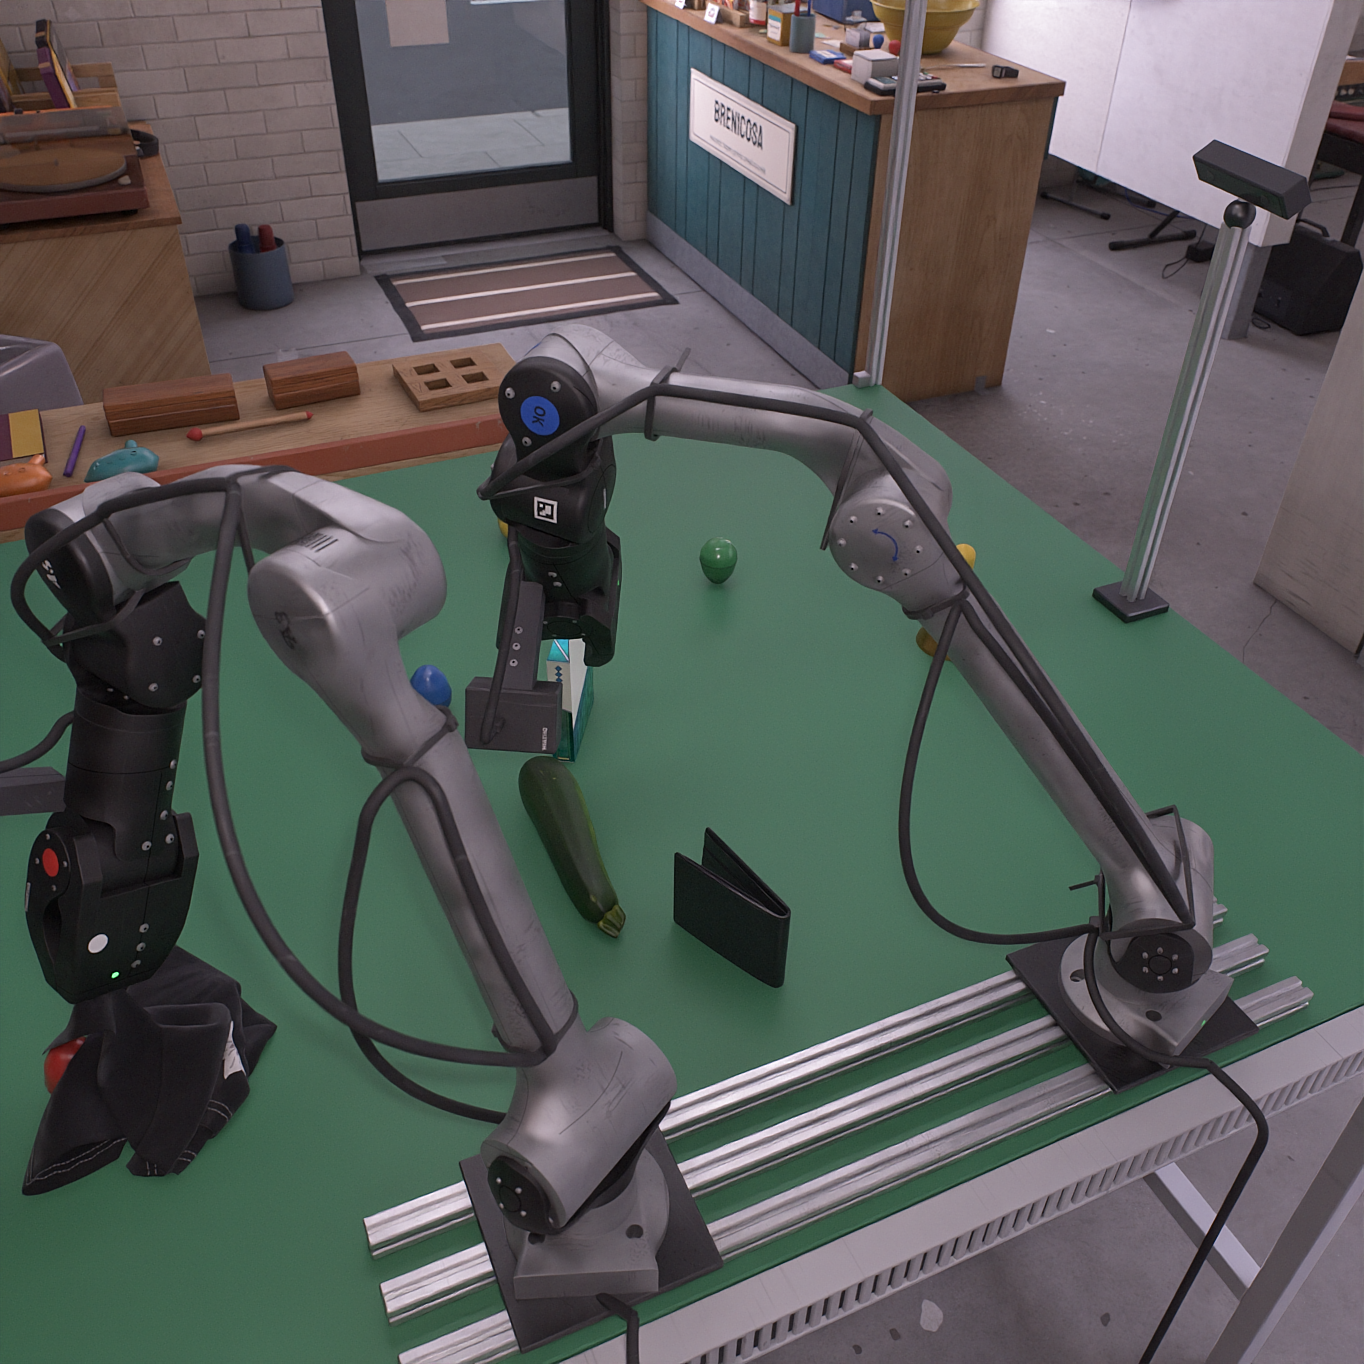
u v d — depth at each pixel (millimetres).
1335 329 4408
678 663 1313
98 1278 797
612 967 998
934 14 3551
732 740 1218
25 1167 855
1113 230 5206
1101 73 4553
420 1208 816
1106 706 1268
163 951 854
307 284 4597
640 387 775
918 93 3322
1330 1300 1714
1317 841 1121
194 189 4292
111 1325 774
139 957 839
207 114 4178
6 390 2296
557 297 4519
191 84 4110
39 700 1250
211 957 1000
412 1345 767
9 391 2303
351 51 4393
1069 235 5148
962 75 3490
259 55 4139
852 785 1170
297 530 613
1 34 3834
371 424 1858
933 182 3483
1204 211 4261
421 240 4864
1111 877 870
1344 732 2669
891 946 1019
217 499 616
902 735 1227
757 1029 953
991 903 1057
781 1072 904
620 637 1348
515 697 889
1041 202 5485
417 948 1010
